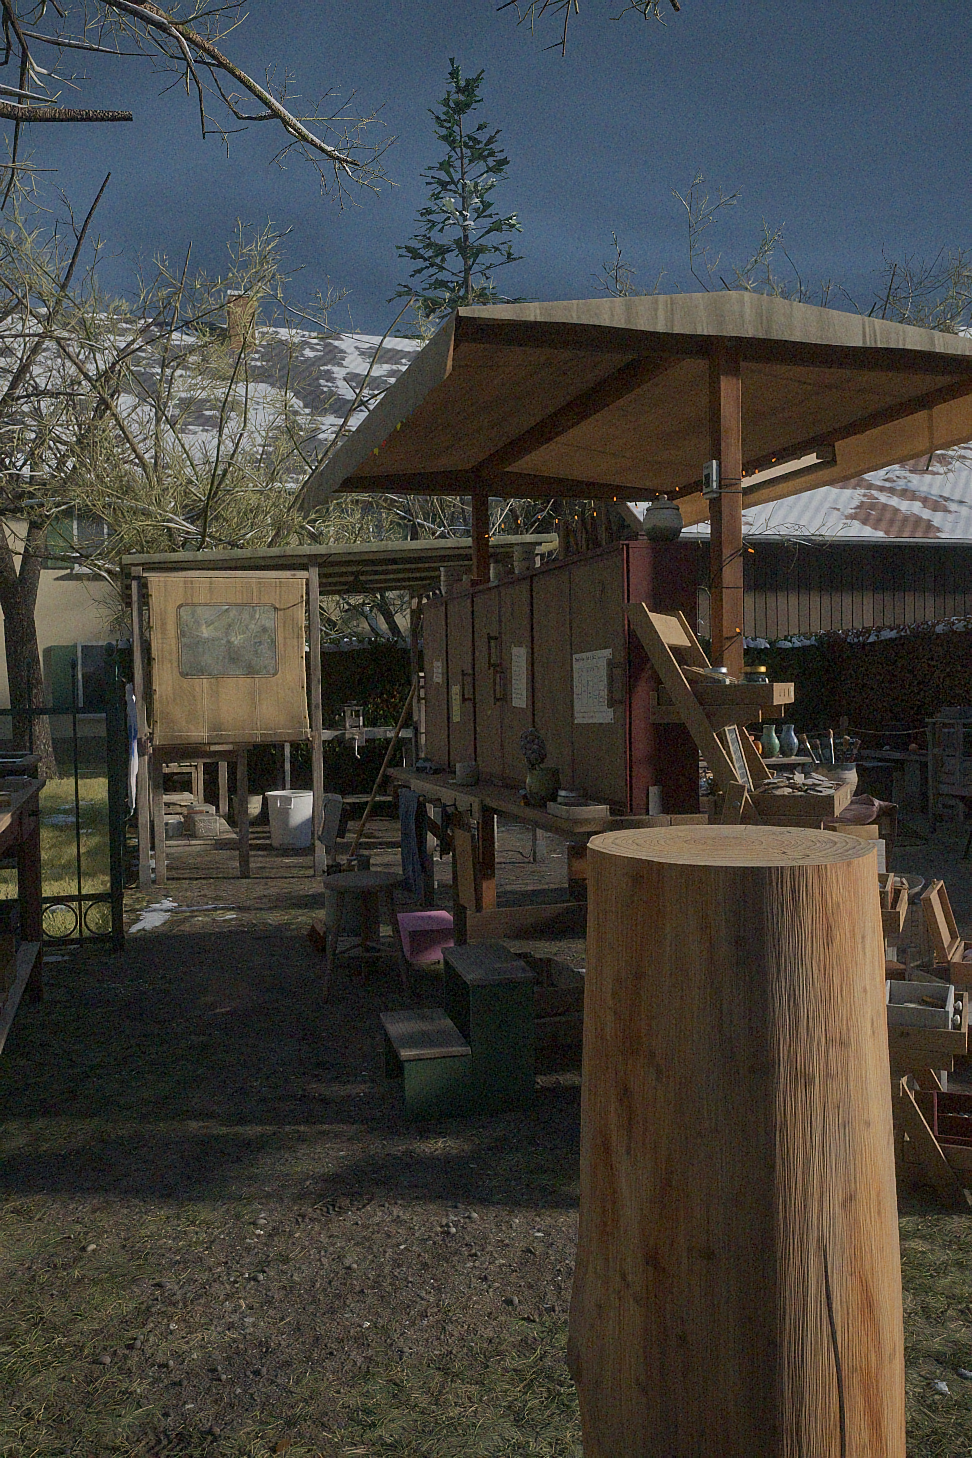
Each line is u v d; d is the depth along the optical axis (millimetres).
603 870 1054
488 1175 2788
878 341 3231
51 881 7203
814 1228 952
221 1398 1936
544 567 3735
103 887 6869
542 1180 2761
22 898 4561
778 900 953
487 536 5430
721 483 3177
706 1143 961
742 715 2743
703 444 4656
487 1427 1846
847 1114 963
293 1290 2269
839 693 13112
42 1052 3830
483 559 5427
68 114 3856
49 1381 1995
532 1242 2455
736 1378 953
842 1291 962
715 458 3200
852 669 12236
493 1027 3185
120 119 3914
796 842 1091
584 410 4126
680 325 3057
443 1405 1905
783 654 12467
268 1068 3620
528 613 3955
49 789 14443
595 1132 1068
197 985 4667
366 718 11140
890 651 11662
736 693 2755
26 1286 2316
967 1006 2796
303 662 10917
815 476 4571
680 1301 978
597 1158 1062
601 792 3363
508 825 9901
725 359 3169
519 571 4333
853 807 3316
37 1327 2153
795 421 4197
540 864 7684
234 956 5168
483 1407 1889
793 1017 953
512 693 4142
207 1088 3448
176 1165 2891
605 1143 1049
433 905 6263
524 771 4041
